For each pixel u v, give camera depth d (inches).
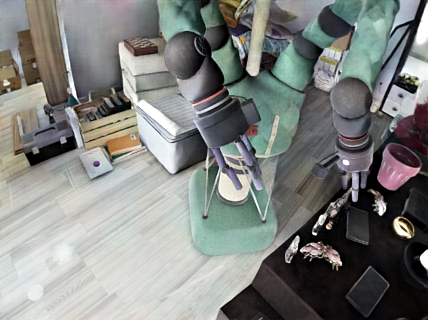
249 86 32.03
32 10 64.85
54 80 84.53
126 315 36.57
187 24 13.29
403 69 99.33
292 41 31.69
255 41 32.35
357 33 15.57
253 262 46.91
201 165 68.64
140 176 63.33
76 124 65.70
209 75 13.83
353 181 18.96
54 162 64.34
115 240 48.01
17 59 107.89
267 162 71.93
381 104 103.78
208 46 13.95
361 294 17.76
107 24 82.46
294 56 31.64
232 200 48.36
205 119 14.76
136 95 77.96
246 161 15.71
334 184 66.54
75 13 70.91
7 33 97.14
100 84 93.71
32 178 58.54
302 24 127.80
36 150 60.62
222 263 46.38
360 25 15.28
